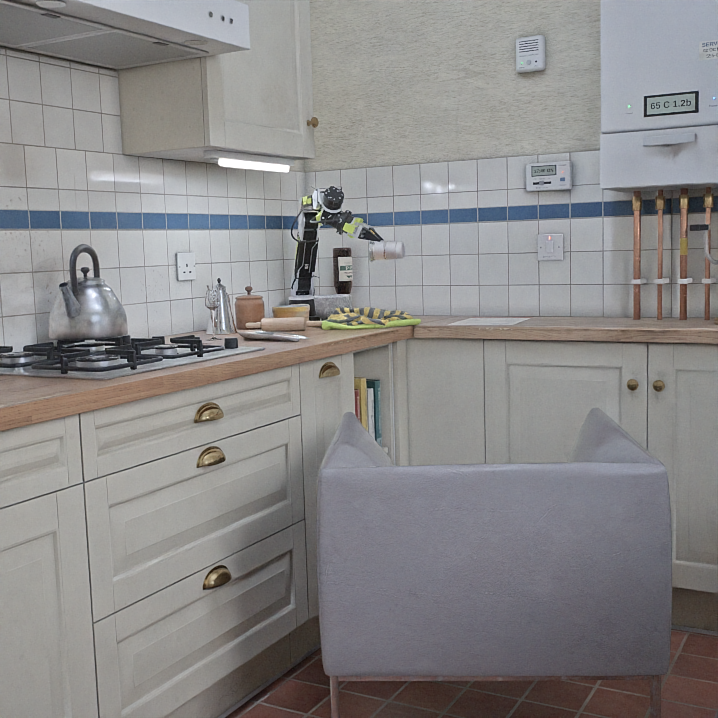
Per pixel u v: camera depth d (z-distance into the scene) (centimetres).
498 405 299.7
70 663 186.3
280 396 249.1
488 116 327.0
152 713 207.9
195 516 219.2
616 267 311.3
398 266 349.0
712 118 265.1
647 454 196.8
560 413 290.5
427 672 194.6
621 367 280.0
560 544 189.1
